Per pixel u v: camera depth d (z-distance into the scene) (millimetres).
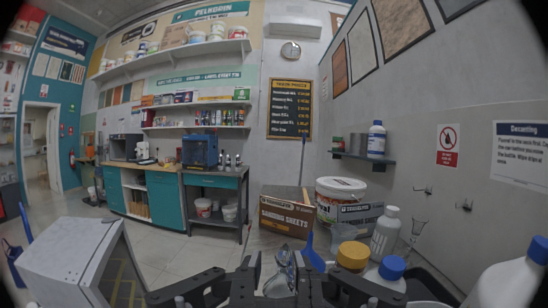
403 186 564
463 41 186
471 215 217
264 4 1985
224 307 57
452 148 316
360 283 71
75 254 237
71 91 1783
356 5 807
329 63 1647
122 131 2277
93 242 343
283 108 2185
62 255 189
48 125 1514
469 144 247
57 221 308
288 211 611
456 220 270
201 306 68
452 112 304
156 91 2190
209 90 2186
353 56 1038
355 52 995
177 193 1760
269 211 655
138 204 1940
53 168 1606
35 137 1526
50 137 1552
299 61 2113
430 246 352
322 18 2000
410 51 465
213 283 81
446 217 314
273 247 537
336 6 1951
